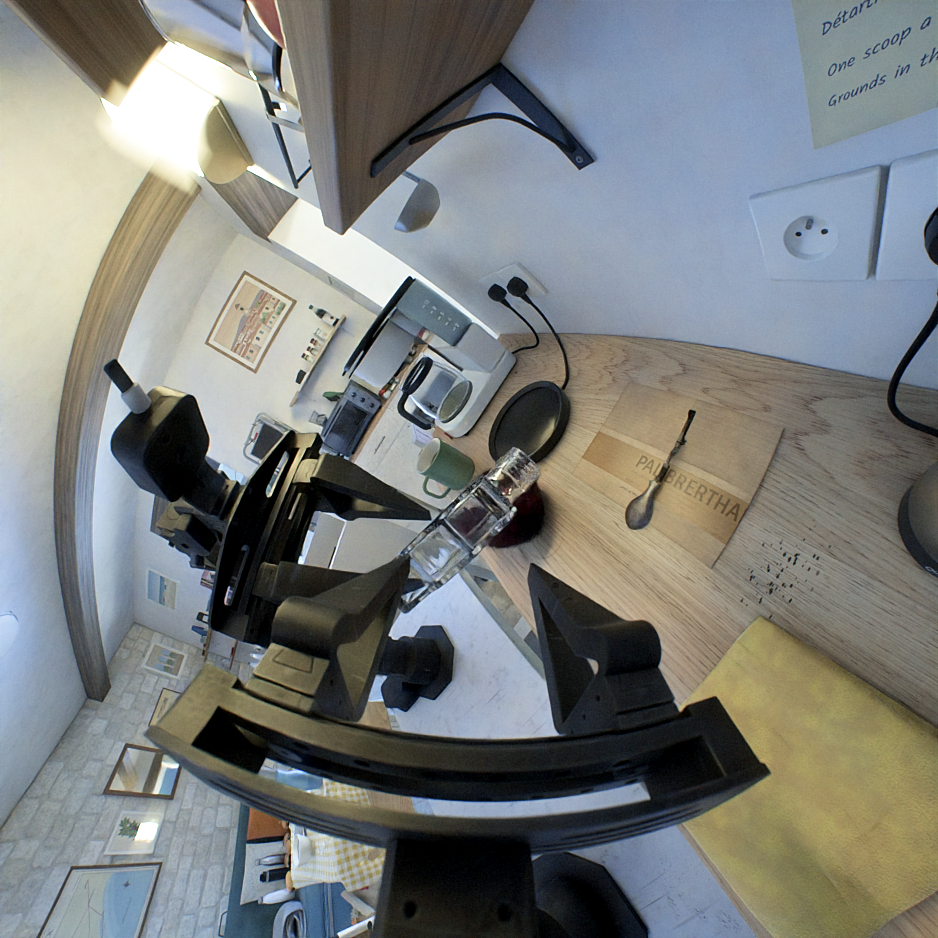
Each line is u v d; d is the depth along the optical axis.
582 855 0.182
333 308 1.802
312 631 0.064
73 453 0.660
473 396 0.696
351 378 2.048
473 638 0.599
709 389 0.283
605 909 0.116
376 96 0.069
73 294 0.449
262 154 0.347
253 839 0.932
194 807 0.925
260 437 1.819
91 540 0.892
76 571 0.777
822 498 0.142
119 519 1.338
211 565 0.187
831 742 0.063
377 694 1.901
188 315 1.341
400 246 0.617
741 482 0.215
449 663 0.599
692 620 0.202
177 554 1.885
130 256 0.546
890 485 0.094
